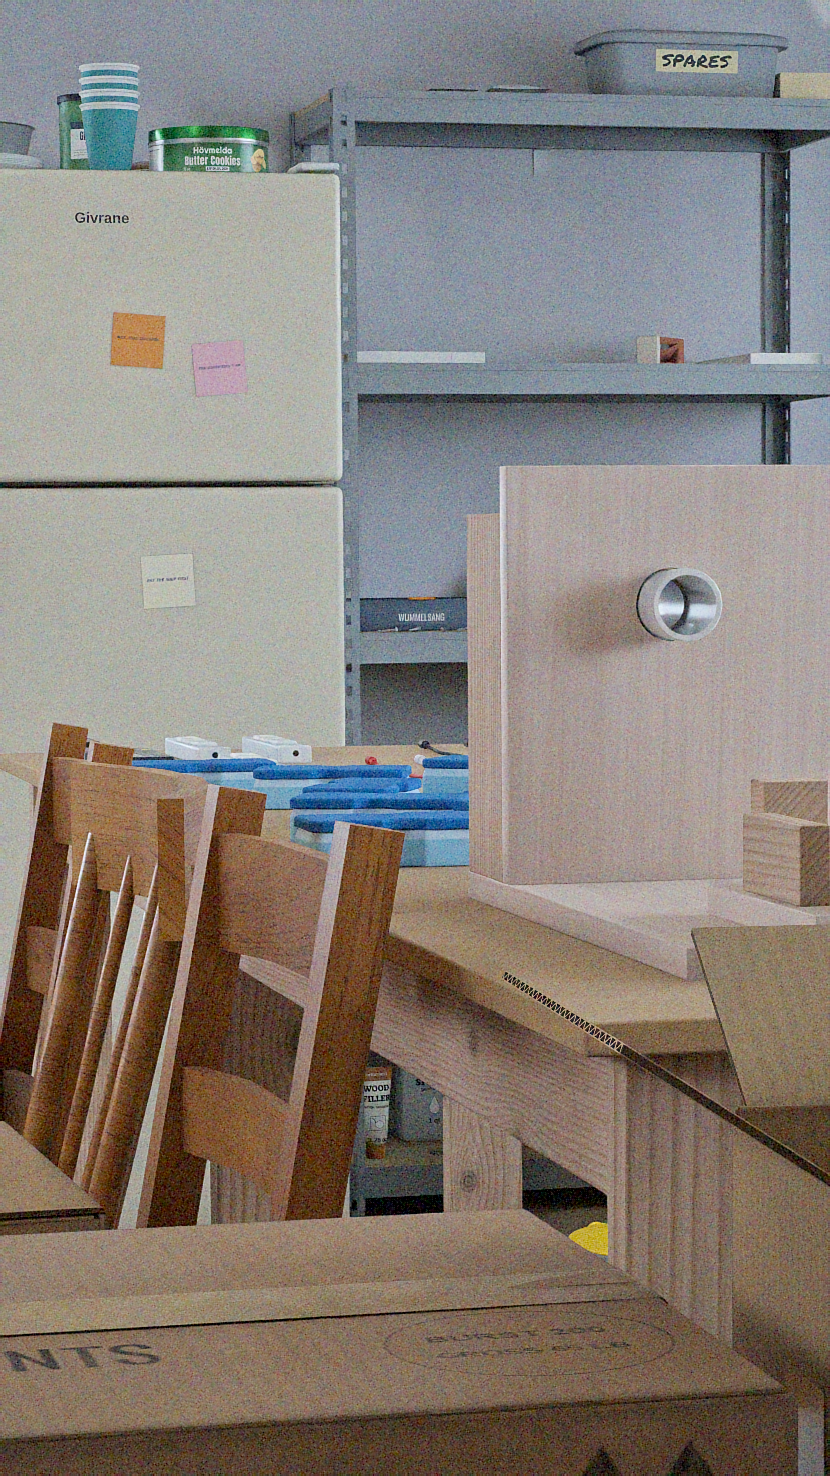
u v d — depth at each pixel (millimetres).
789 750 2375
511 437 6256
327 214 5330
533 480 2325
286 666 5351
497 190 6228
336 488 5359
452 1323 1150
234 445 5316
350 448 5823
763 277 6345
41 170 5235
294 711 5357
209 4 6097
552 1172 5966
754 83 6033
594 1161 1934
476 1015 2180
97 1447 1015
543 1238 1289
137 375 5278
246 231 5304
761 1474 1061
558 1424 1046
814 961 1367
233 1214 3023
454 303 6221
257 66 6121
